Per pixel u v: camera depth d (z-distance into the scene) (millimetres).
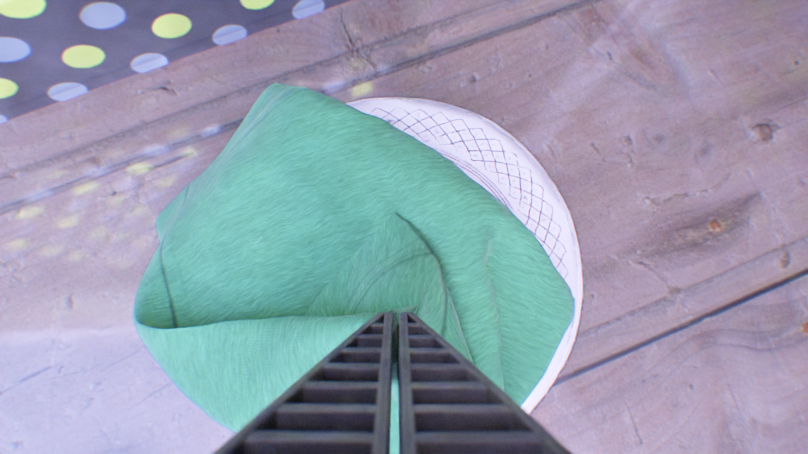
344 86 294
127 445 258
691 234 287
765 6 313
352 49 298
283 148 208
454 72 298
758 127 299
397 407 155
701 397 272
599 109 297
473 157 217
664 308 280
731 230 288
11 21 220
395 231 194
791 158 297
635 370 273
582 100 298
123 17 244
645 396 271
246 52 295
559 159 291
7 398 260
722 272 284
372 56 298
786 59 307
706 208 290
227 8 267
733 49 307
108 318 268
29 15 221
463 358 118
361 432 84
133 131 285
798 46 309
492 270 197
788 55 308
